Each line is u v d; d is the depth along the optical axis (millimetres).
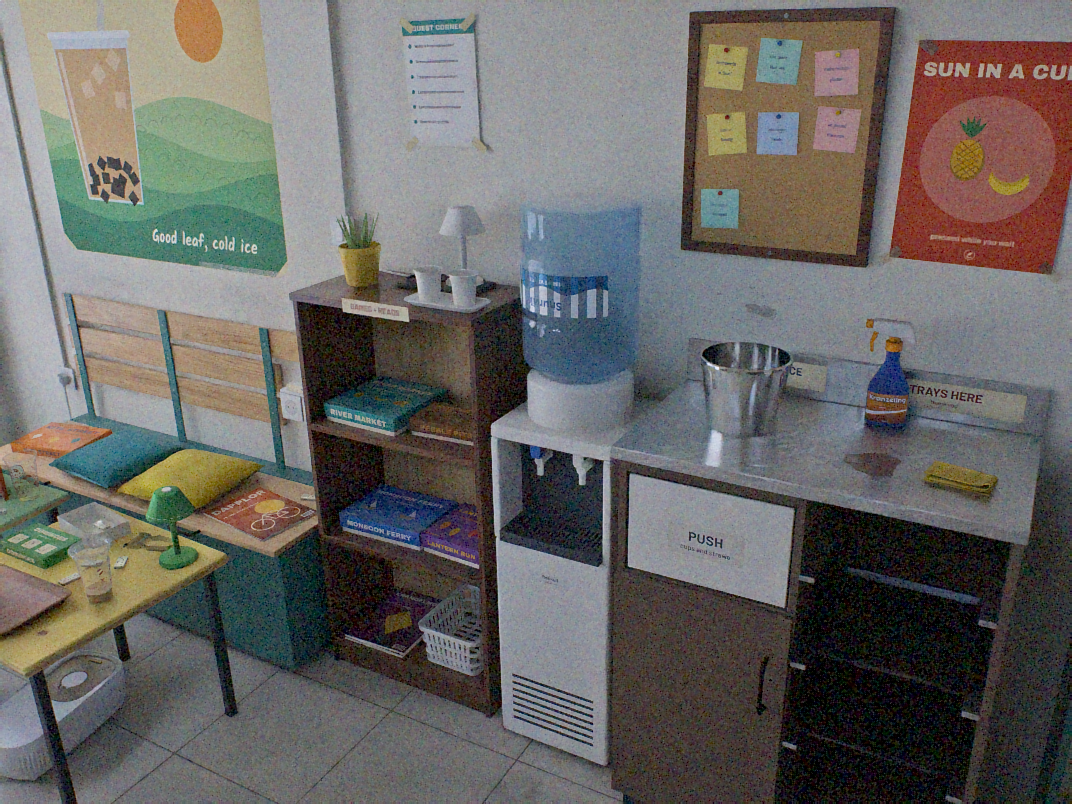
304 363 2445
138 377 3255
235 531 2653
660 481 1889
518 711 2425
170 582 2281
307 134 2573
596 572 2151
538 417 2145
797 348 2092
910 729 1956
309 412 2494
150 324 3129
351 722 2535
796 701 2013
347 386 2615
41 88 3049
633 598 1990
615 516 2104
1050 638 2027
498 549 2275
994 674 1653
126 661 2798
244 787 2321
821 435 1908
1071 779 2107
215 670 2753
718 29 1937
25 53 3033
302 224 2689
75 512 2563
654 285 2213
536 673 2350
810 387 2086
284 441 3031
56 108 3045
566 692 2320
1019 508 1607
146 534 2483
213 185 2810
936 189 1842
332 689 2665
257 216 2764
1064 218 1756
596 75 2113
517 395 2374
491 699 2524
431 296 2226
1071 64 1667
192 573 2321
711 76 1975
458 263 2467
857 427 1943
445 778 2339
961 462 1780
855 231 1935
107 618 2143
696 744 2037
